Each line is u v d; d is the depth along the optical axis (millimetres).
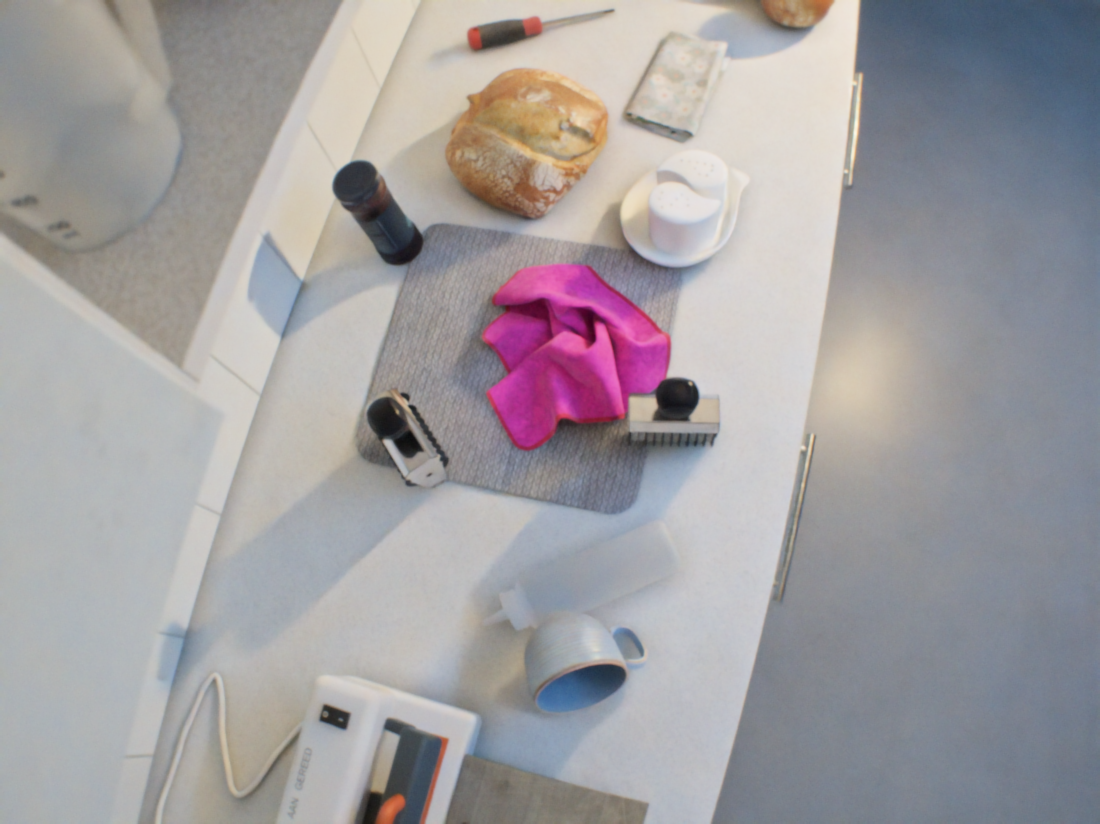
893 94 2044
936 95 2027
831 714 1660
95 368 283
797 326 967
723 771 843
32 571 267
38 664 276
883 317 1881
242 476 1014
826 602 1727
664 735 864
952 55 2056
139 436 317
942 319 1858
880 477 1782
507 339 990
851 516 1769
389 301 1050
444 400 1000
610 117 1082
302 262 1065
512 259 1039
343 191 926
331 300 1063
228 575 981
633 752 863
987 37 2060
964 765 1579
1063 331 1803
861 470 1793
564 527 942
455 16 1172
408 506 974
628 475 945
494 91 1010
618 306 998
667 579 910
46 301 251
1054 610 1636
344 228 1091
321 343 1048
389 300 1051
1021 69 2017
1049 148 1939
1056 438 1739
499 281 1033
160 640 915
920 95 2033
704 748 853
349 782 780
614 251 1023
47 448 266
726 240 986
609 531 934
